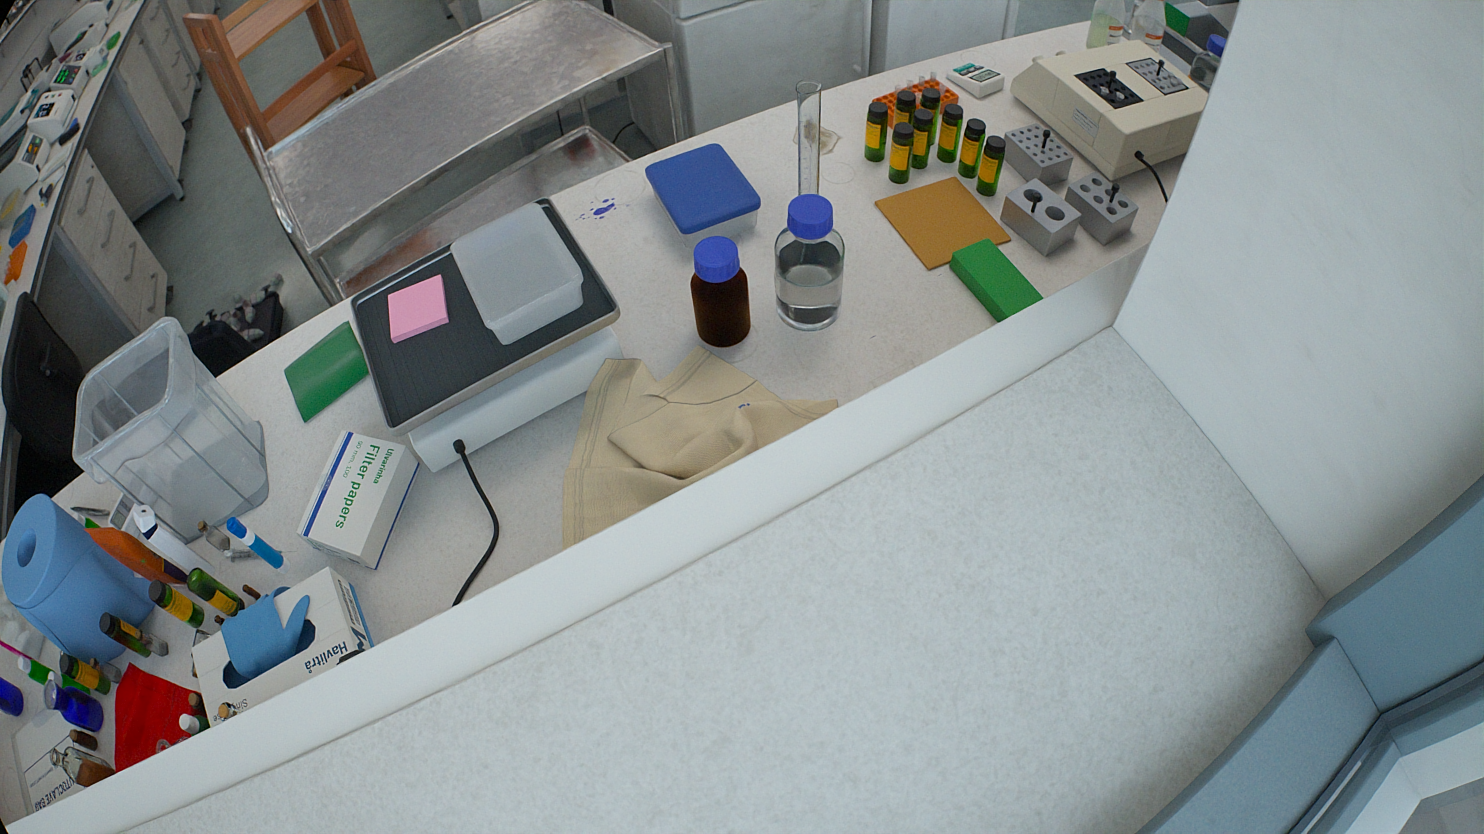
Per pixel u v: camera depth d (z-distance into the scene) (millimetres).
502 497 904
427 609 831
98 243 1778
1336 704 435
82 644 721
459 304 906
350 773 486
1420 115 279
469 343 874
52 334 1278
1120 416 620
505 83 1625
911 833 461
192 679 773
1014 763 481
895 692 515
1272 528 555
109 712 734
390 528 875
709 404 956
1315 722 431
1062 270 1054
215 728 501
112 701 744
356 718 514
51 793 641
